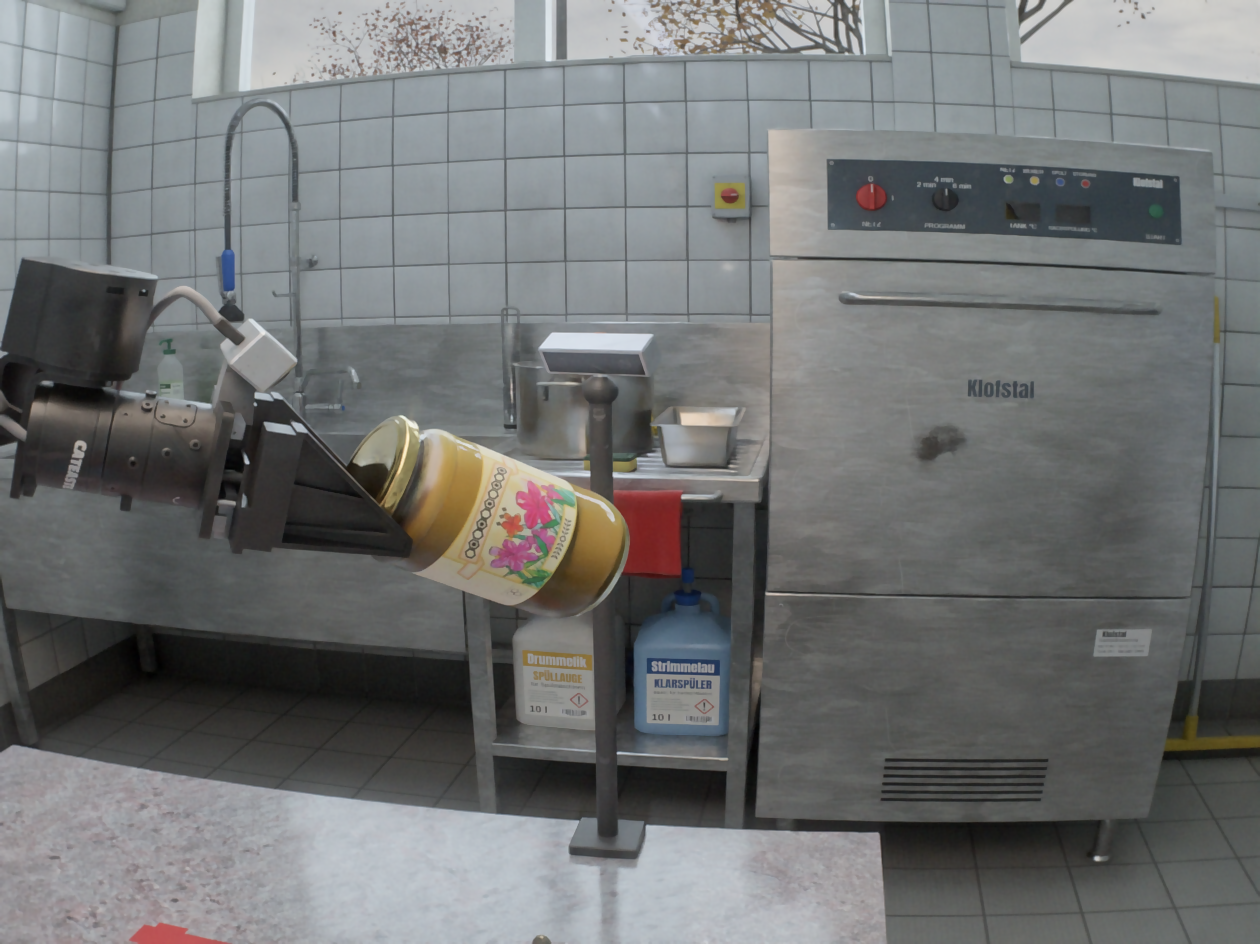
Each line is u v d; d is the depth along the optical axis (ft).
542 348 2.907
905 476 6.378
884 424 6.338
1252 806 7.412
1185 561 6.164
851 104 8.594
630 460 7.398
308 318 9.812
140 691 10.400
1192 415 5.982
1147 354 5.963
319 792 8.387
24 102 8.420
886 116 8.564
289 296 9.315
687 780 8.703
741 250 9.021
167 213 9.851
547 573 2.040
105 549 8.012
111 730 9.366
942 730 6.668
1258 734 8.749
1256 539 8.703
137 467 1.742
